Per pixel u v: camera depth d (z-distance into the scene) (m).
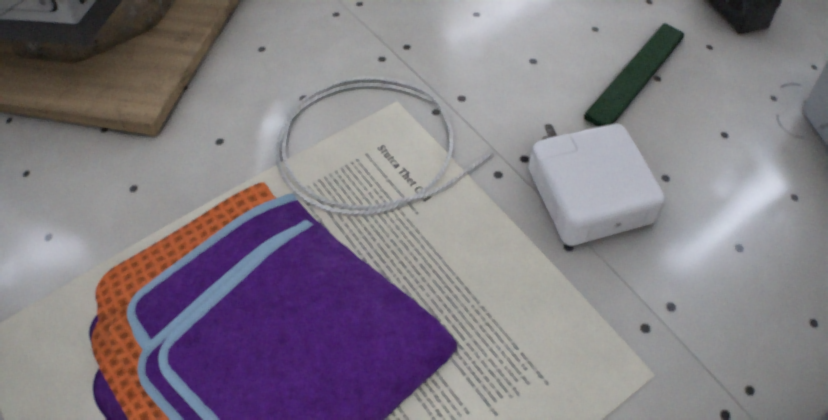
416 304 0.411
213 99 0.540
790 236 0.451
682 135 0.506
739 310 0.419
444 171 0.490
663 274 0.437
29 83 0.541
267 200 0.470
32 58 0.557
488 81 0.542
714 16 0.591
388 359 0.387
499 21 0.585
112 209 0.480
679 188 0.477
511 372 0.402
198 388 0.373
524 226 0.462
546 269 0.442
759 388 0.388
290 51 0.570
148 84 0.530
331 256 0.431
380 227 0.464
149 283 0.422
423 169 0.492
